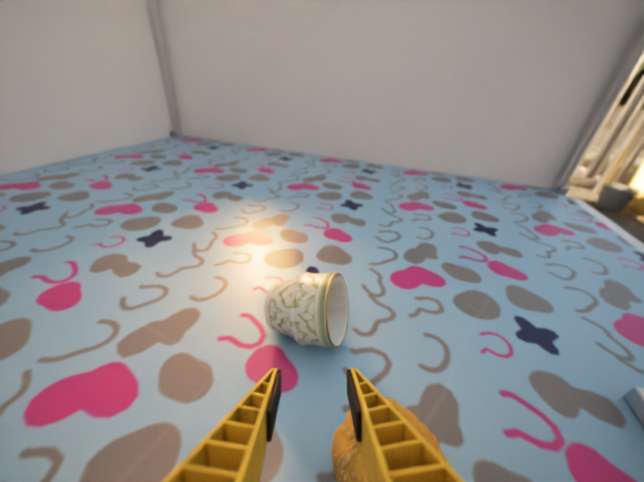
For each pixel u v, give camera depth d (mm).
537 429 215
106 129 771
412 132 781
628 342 297
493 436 209
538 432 213
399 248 433
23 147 609
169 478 69
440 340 284
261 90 850
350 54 733
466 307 328
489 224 530
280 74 810
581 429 217
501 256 432
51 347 249
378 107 775
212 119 948
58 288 312
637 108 3171
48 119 641
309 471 183
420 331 292
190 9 797
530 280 383
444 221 529
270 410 103
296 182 663
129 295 310
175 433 197
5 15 541
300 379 238
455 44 659
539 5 587
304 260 389
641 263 441
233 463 80
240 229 453
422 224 511
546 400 236
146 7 807
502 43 633
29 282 318
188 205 517
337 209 545
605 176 3435
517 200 654
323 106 818
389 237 462
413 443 82
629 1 548
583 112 650
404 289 349
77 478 173
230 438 91
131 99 822
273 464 185
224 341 266
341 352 264
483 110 706
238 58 824
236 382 232
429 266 396
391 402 160
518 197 672
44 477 172
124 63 781
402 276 372
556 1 577
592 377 258
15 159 600
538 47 619
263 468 183
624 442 211
